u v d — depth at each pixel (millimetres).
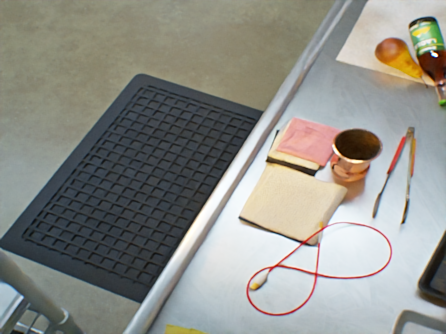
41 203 2266
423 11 1557
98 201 2266
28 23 2709
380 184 1320
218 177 2309
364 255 1242
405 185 1318
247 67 2576
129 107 2471
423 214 1285
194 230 1240
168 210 2244
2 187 2310
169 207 2251
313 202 1285
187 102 2480
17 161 2364
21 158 2371
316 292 1205
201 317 1183
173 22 2703
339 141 1263
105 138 2399
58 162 2360
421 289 1183
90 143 2391
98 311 2074
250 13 2724
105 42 2651
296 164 1339
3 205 2273
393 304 1192
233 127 2427
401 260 1235
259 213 1273
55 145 2398
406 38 1514
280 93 1404
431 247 1248
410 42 1508
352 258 1239
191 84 2536
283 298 1200
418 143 1370
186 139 2394
